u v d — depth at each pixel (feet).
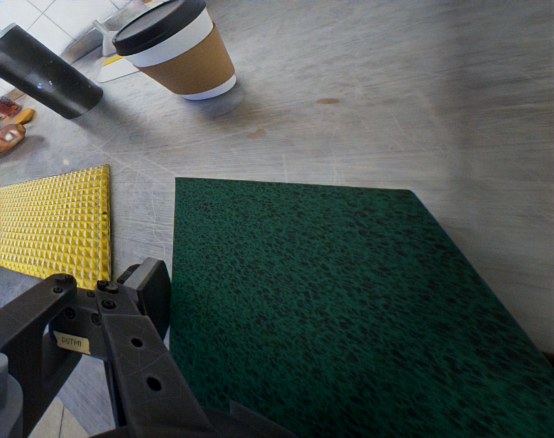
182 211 0.327
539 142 0.217
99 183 0.590
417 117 0.286
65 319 0.215
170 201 0.435
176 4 0.428
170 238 0.386
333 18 0.479
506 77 0.259
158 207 0.443
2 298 0.557
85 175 0.665
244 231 0.258
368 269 0.183
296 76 0.442
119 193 0.540
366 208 0.207
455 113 0.266
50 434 1.972
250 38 0.618
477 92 0.266
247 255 0.242
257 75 0.510
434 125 0.271
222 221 0.281
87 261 0.447
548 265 0.177
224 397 0.187
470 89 0.272
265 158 0.374
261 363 0.187
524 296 0.175
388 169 0.271
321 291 0.192
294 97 0.414
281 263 0.220
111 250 0.447
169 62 0.462
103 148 0.727
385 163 0.276
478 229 0.206
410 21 0.372
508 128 0.234
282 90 0.441
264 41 0.572
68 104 1.009
